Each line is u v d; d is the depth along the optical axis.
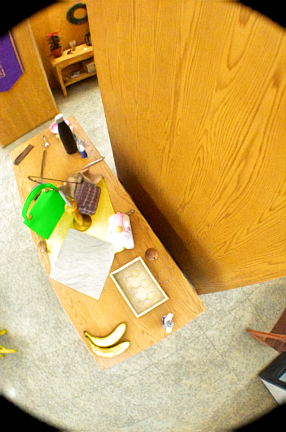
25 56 1.341
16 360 1.185
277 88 0.241
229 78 0.317
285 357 1.082
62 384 1.141
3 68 1.262
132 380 1.196
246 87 0.298
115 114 1.003
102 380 1.187
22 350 1.236
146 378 1.205
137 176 1.265
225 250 0.734
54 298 1.450
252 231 0.528
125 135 1.050
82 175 0.905
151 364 1.257
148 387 1.170
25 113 1.949
